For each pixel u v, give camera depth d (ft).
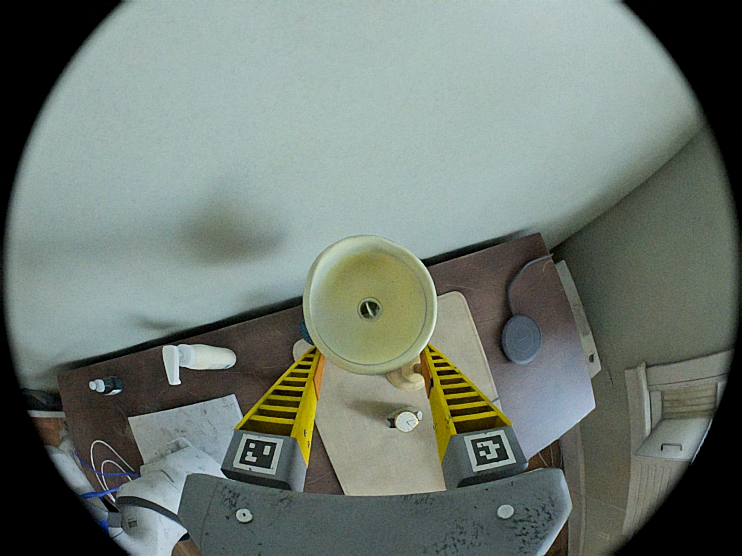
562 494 0.195
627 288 2.429
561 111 0.661
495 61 0.455
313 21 0.300
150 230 0.610
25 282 0.372
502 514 0.189
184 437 1.295
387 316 0.589
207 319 1.539
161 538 0.462
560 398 1.576
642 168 1.407
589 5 0.236
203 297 1.199
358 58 0.402
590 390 1.598
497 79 0.513
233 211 0.712
